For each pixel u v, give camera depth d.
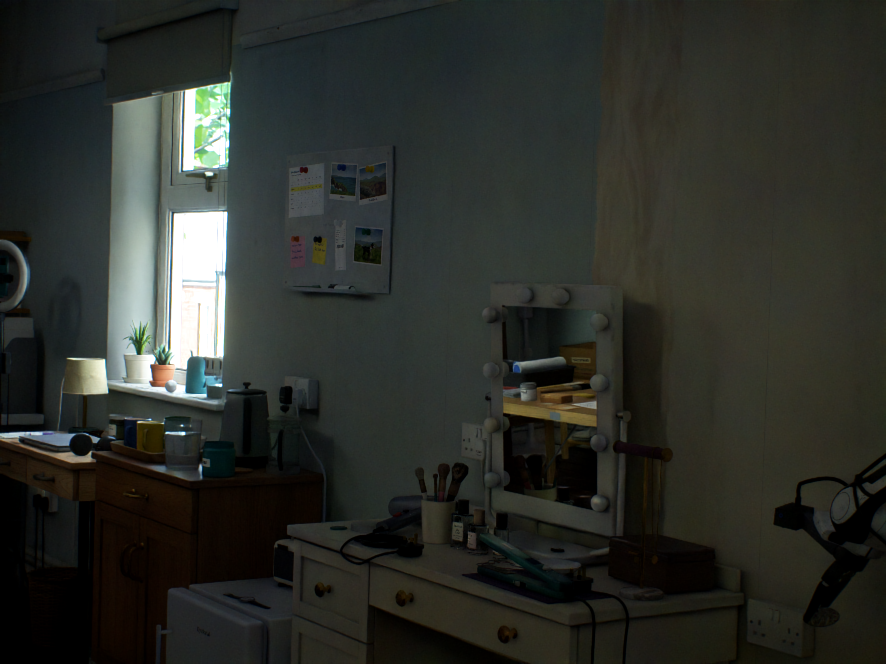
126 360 5.806
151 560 4.505
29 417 6.349
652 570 3.086
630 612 2.936
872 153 2.874
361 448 4.367
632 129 3.427
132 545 4.570
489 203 3.869
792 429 3.032
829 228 2.958
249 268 4.940
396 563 3.343
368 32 4.351
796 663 3.019
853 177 2.911
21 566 6.094
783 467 3.051
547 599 2.955
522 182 3.757
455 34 3.997
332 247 4.492
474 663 3.633
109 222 5.897
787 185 3.047
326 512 4.526
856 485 2.587
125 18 5.783
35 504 6.374
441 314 4.041
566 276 3.615
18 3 6.763
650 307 3.375
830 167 2.957
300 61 4.674
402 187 4.200
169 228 5.949
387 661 3.499
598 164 3.523
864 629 2.881
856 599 2.898
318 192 4.560
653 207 3.369
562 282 3.627
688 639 3.038
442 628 3.221
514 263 3.782
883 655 2.845
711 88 3.224
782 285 3.056
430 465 4.079
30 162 6.623
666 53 3.338
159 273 6.002
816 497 2.980
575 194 3.590
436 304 4.061
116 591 4.718
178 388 5.623
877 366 2.861
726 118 3.187
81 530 4.926
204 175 5.618
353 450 4.403
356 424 4.390
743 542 3.139
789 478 3.038
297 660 3.730
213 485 4.285
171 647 4.135
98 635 4.820
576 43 3.591
